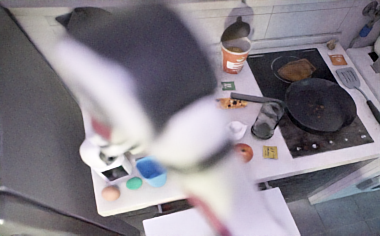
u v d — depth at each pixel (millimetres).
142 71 110
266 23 824
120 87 107
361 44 1058
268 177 718
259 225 216
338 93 830
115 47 105
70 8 631
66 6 628
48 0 627
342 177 1143
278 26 849
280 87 843
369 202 1696
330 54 938
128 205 634
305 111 810
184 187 191
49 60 759
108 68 103
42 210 493
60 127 693
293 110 805
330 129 794
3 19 567
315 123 796
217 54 874
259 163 726
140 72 109
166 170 176
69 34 104
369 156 797
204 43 122
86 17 564
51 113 660
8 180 417
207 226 640
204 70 127
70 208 614
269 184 888
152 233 616
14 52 566
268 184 884
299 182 994
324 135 788
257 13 781
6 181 411
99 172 579
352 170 1044
